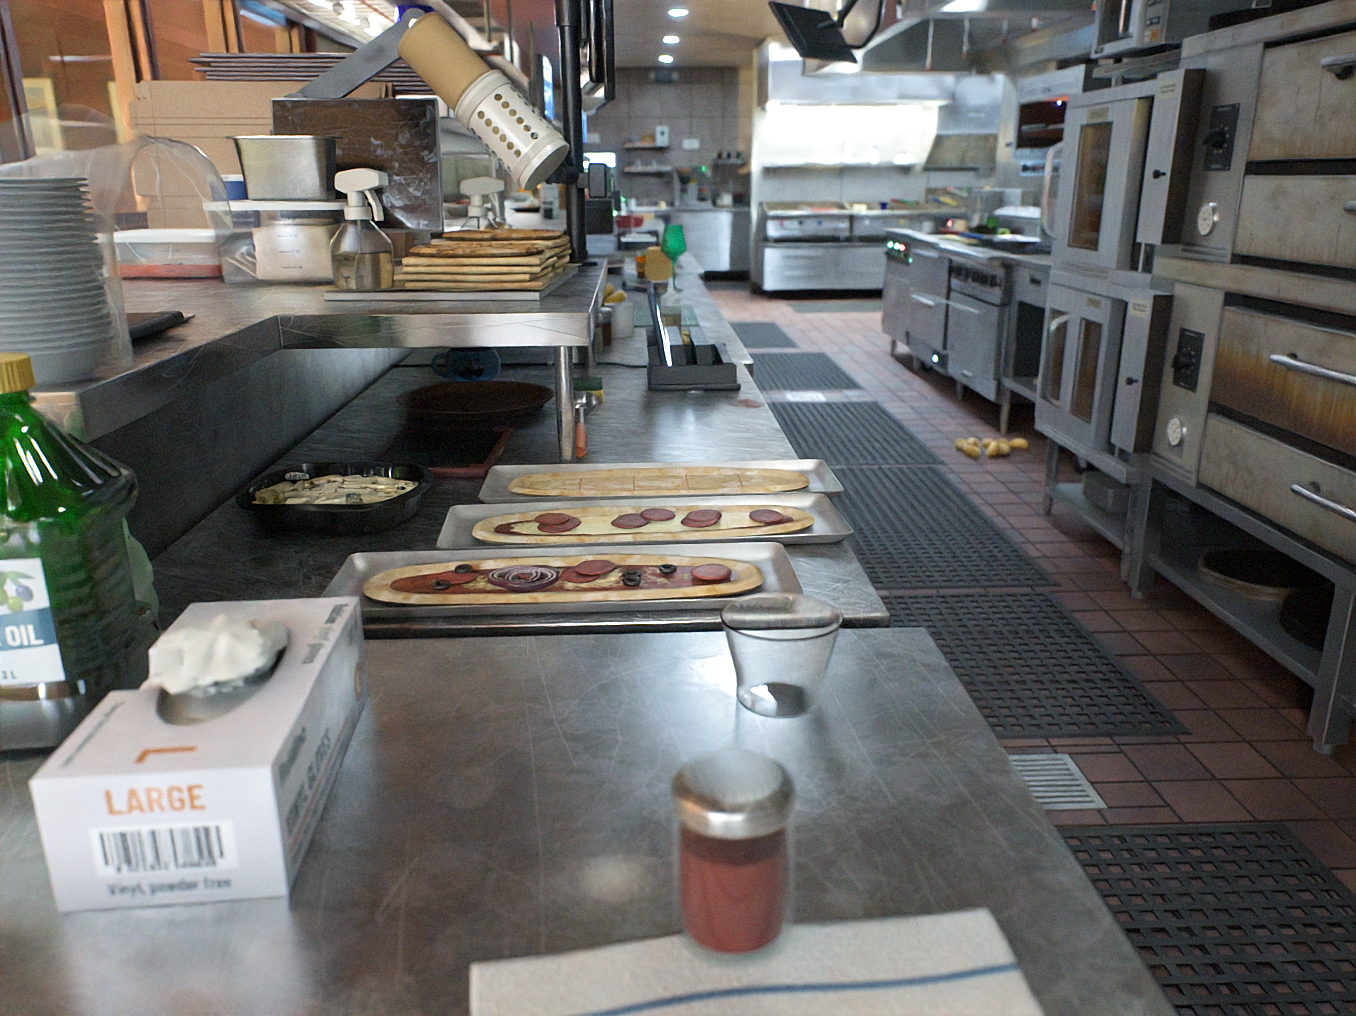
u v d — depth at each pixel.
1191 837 2.145
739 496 1.285
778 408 6.105
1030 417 5.856
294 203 1.655
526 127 1.807
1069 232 3.731
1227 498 2.793
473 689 0.838
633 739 0.762
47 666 0.734
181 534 1.227
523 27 7.976
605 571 1.041
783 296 11.786
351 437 1.652
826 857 0.629
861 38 5.971
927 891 0.599
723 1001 0.519
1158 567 3.221
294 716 0.625
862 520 4.111
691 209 13.036
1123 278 3.344
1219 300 2.754
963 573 3.559
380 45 1.885
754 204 11.826
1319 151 2.343
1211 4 3.166
